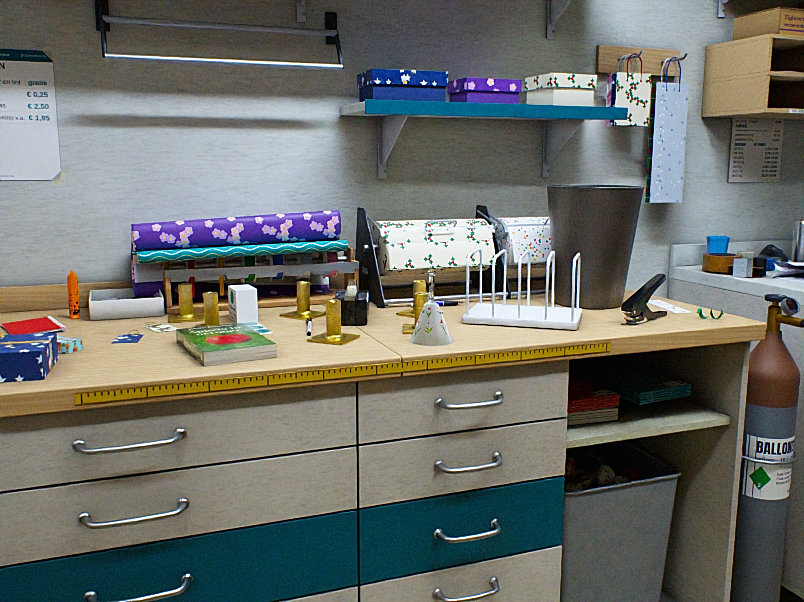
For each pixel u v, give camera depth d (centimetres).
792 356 208.0
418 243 194.3
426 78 191.3
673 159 236.8
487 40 216.9
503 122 222.8
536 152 228.2
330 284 210.0
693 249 252.2
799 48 239.7
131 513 131.0
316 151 204.8
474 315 171.1
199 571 137.0
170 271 179.9
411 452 148.2
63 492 126.5
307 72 200.6
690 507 197.1
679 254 250.5
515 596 162.6
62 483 127.3
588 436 168.8
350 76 204.8
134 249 177.2
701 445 192.0
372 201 212.6
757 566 196.2
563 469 161.7
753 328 171.3
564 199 185.9
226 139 196.1
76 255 187.9
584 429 173.2
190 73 190.5
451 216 221.7
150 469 130.9
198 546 136.2
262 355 139.6
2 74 176.0
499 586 160.7
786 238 268.4
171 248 180.9
